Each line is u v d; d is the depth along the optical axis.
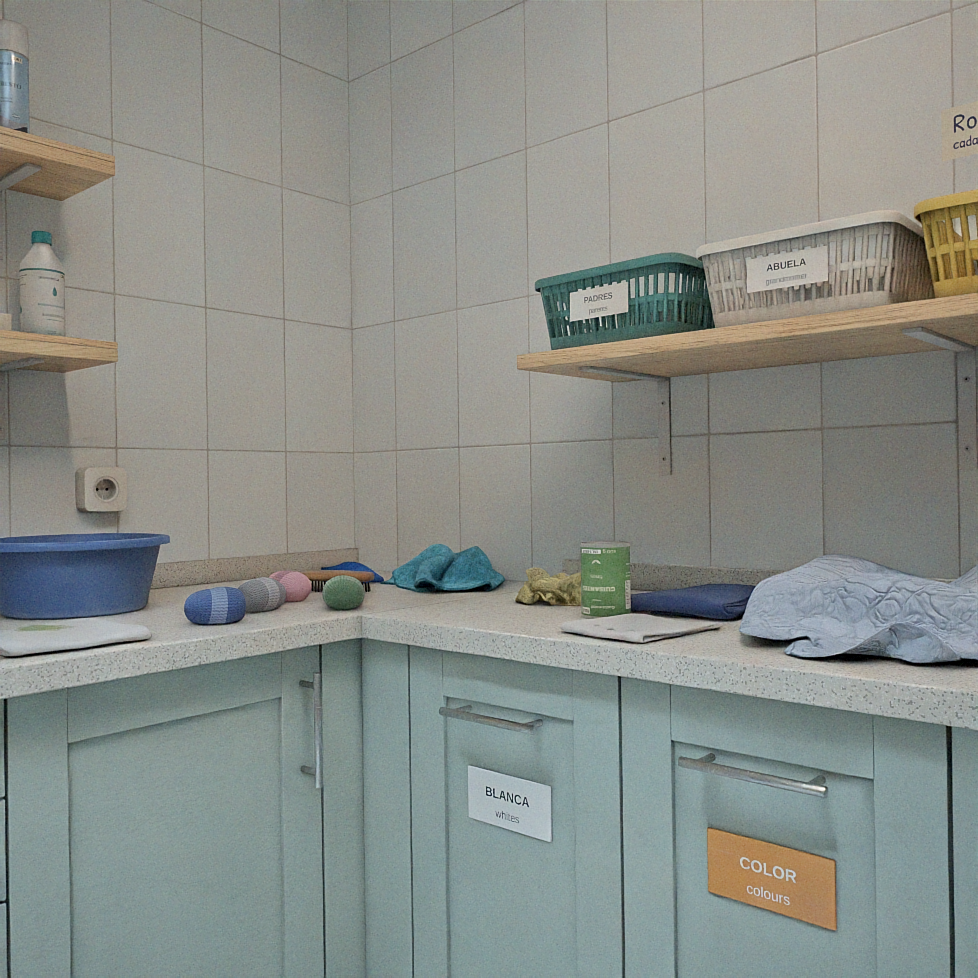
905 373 1.405
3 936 1.078
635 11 1.716
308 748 1.406
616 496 1.753
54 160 1.521
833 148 1.474
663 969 1.119
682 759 1.052
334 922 1.439
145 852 1.218
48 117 1.721
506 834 1.294
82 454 1.761
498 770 1.303
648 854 1.132
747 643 1.133
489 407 1.964
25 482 1.683
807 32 1.500
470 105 1.993
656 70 1.687
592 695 1.185
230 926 1.311
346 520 2.238
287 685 1.379
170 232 1.902
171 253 1.904
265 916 1.355
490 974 1.317
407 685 1.414
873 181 1.433
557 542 1.847
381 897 1.457
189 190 1.936
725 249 1.280
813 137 1.495
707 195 1.622
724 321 1.301
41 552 1.403
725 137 1.598
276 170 2.099
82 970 1.154
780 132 1.532
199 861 1.276
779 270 1.235
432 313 2.075
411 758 1.409
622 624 1.249
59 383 1.731
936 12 1.371
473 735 1.334
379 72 2.185
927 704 0.889
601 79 1.767
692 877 1.101
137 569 1.495
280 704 1.375
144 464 1.854
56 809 1.125
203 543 1.950
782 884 1.023
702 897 1.092
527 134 1.889
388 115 2.165
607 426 1.765
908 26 1.397
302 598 1.603
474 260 1.989
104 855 1.177
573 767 1.216
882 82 1.423
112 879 1.184
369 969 1.478
